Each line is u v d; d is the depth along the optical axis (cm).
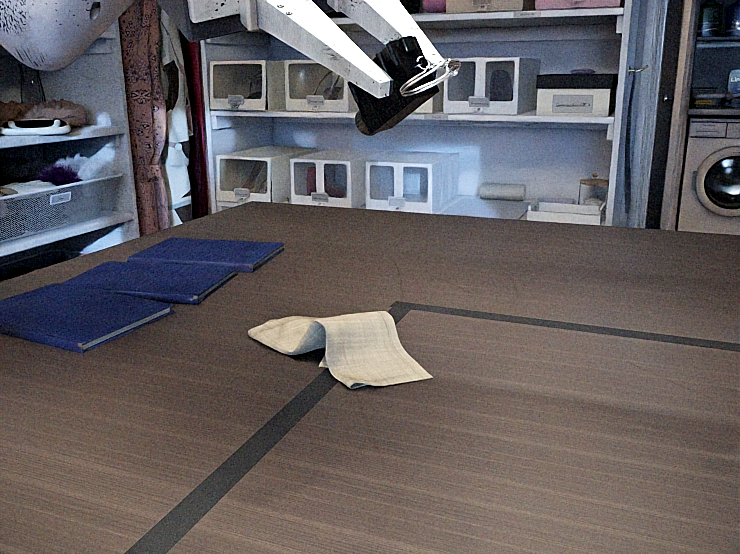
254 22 36.8
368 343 66.3
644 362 66.0
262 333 70.9
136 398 59.6
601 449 51.1
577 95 197.5
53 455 50.8
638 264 98.9
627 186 209.1
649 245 109.3
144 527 42.7
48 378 63.6
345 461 49.7
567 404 57.9
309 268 98.1
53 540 41.6
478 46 242.5
